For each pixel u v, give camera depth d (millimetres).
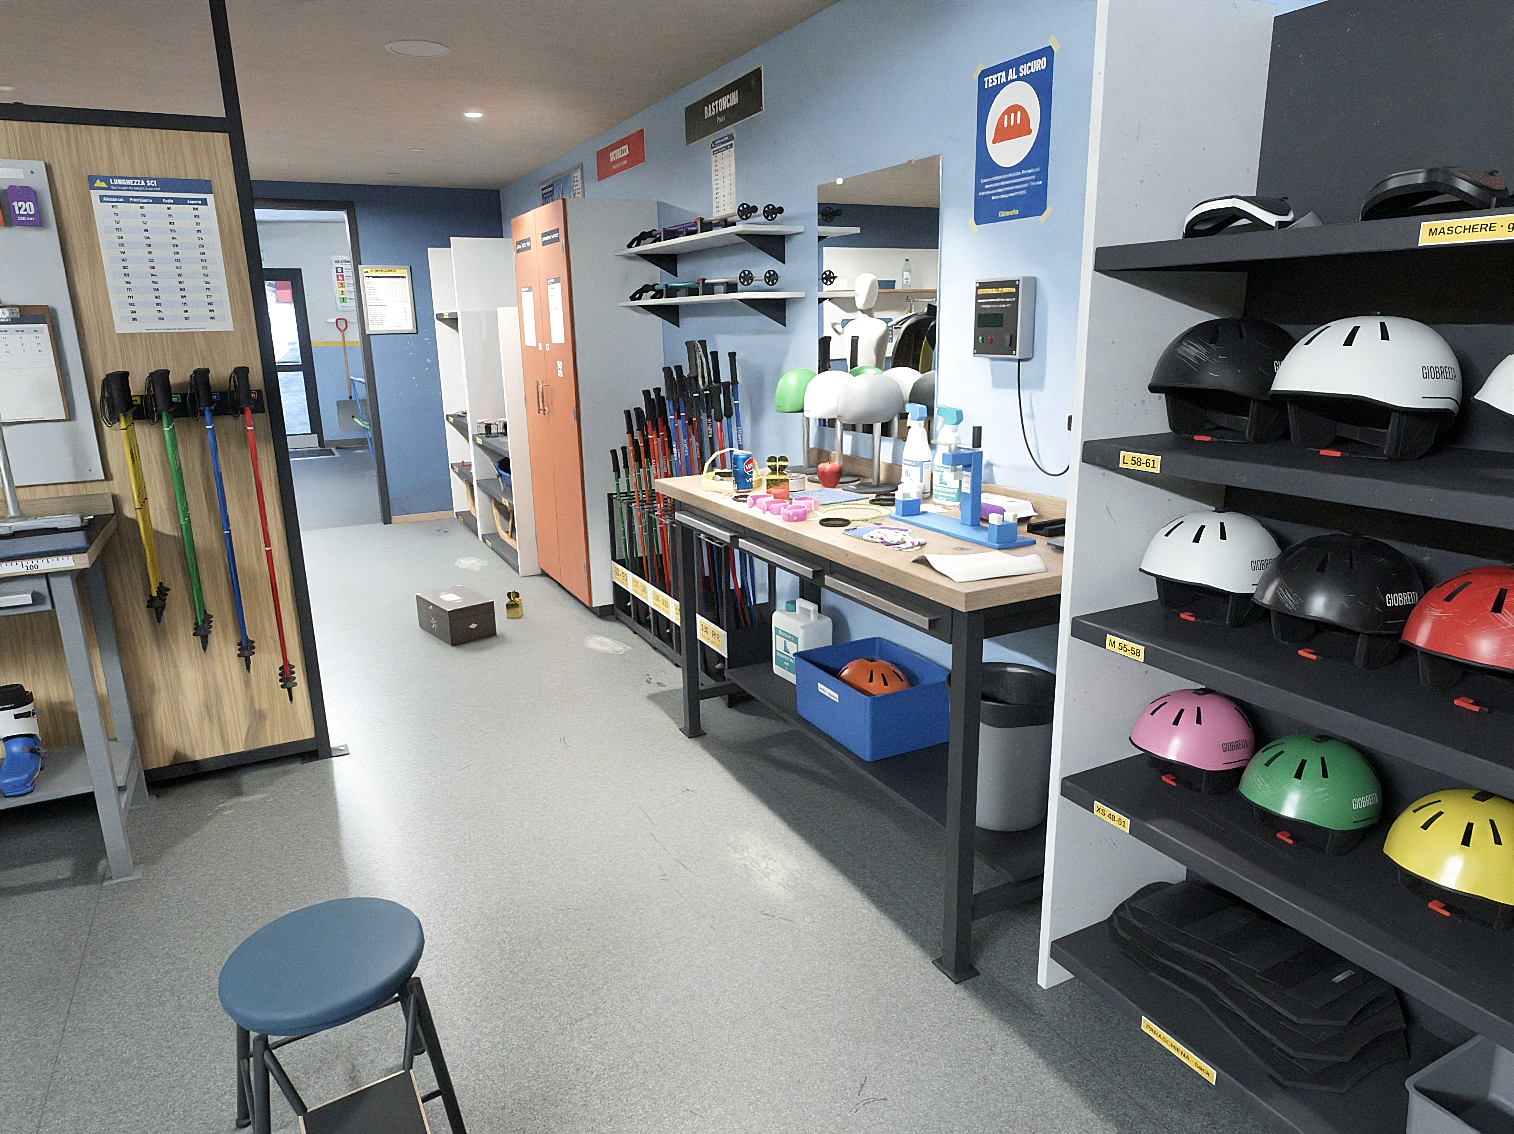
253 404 2696
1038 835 2291
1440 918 1465
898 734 2705
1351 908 1494
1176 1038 1756
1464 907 1491
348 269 11325
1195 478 1563
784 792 2943
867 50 2876
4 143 2536
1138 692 1993
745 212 3306
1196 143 1743
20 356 2606
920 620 1981
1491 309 1518
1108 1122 1719
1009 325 2417
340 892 2470
